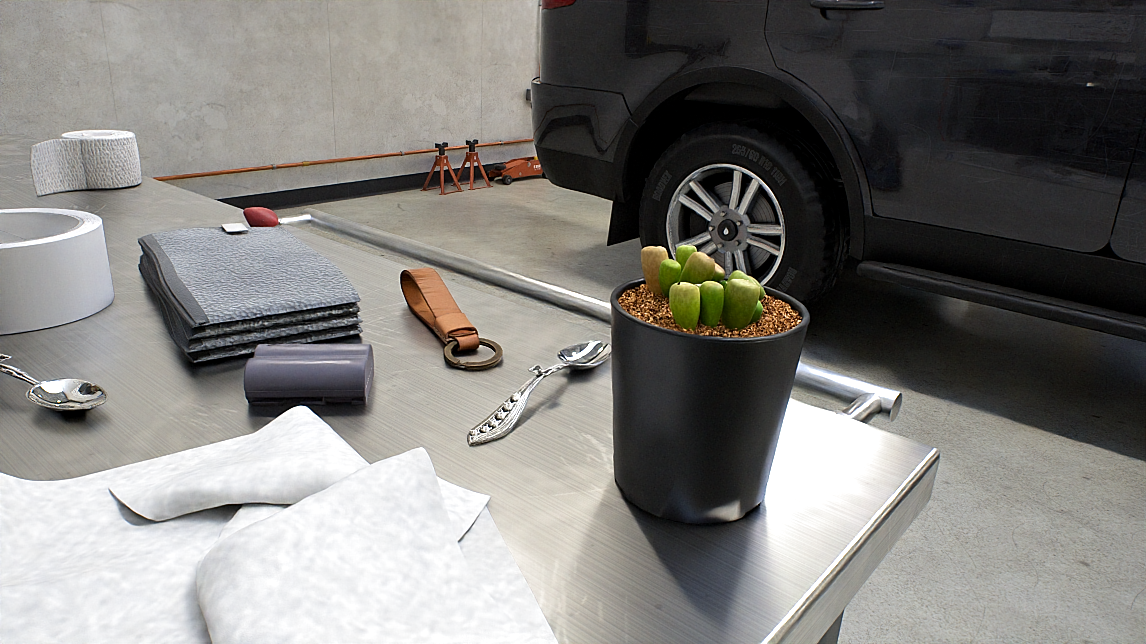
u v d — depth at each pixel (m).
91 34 3.623
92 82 3.677
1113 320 2.129
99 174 0.776
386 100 4.936
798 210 2.670
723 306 0.283
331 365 0.373
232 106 4.207
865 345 2.978
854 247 2.593
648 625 0.248
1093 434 2.376
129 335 0.444
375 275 0.568
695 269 0.298
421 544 0.264
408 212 4.649
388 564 0.254
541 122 3.352
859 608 1.598
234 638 0.214
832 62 2.458
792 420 0.385
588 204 5.100
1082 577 1.727
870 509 0.315
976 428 2.376
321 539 0.249
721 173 2.888
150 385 0.387
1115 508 1.995
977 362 2.872
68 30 3.551
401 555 0.258
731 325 0.282
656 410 0.285
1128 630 1.575
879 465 0.348
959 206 2.341
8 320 0.434
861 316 3.289
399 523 0.266
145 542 0.270
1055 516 1.948
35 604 0.231
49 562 0.259
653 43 2.863
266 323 0.425
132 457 0.325
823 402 2.494
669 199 3.002
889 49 2.344
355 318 0.454
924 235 2.437
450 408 0.379
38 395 0.361
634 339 0.282
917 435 2.315
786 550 0.287
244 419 0.359
